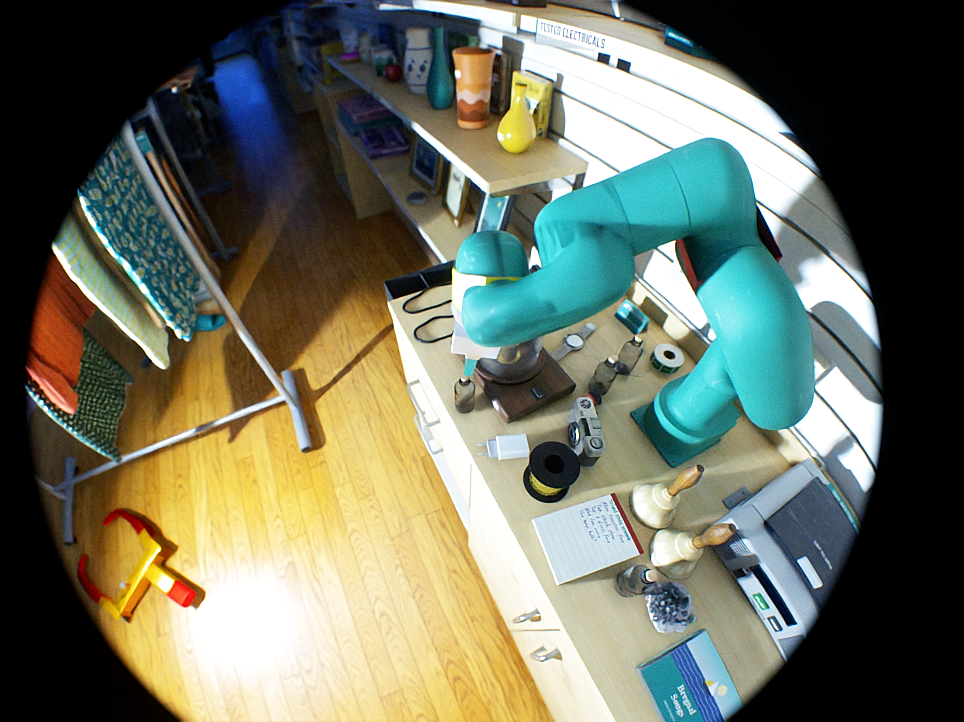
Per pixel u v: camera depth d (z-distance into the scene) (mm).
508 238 371
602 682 467
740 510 510
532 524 598
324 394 1798
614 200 309
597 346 807
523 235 1250
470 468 724
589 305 329
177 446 1650
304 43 2684
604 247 305
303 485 1538
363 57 1504
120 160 759
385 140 1641
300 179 3107
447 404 732
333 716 1077
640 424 689
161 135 1686
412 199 1378
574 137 860
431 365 788
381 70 1327
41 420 1746
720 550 537
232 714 1060
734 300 299
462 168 872
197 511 1474
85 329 1135
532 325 352
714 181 275
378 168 1576
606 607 523
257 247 2530
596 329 835
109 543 1384
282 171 3230
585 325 843
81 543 1373
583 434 617
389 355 1927
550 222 337
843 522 471
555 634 577
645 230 311
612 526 580
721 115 524
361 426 1692
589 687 500
